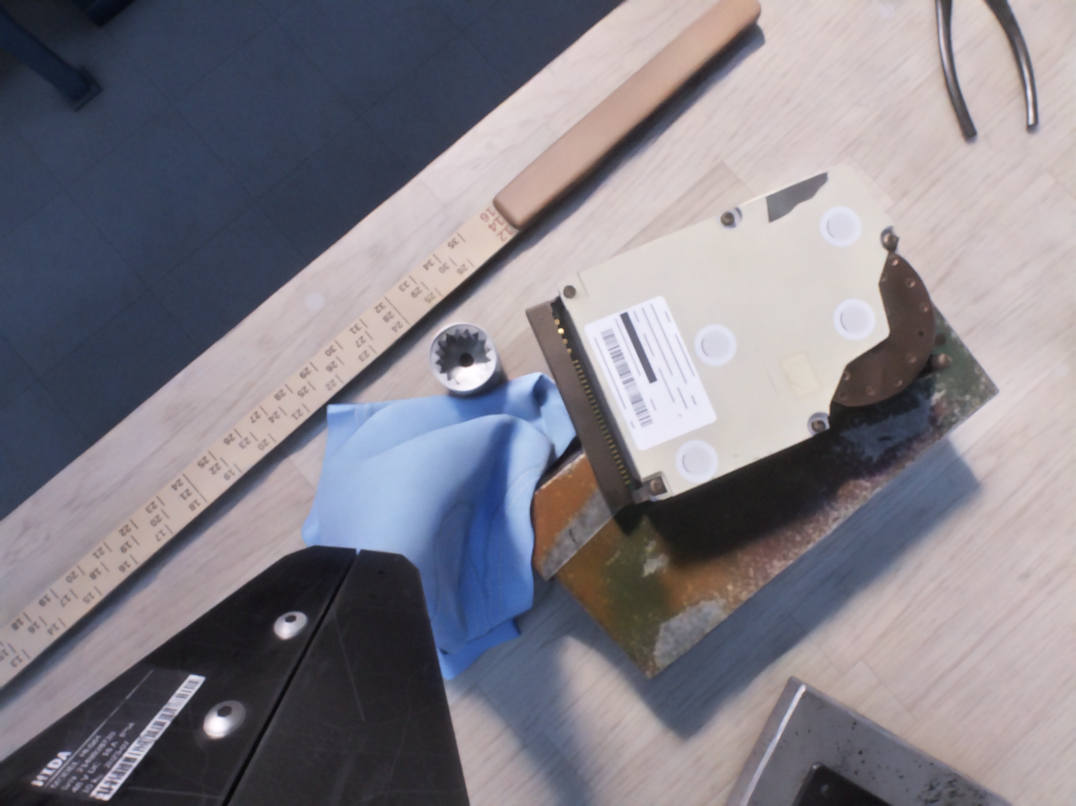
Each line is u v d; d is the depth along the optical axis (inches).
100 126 51.86
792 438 9.32
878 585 13.18
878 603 13.15
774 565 10.80
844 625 13.12
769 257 9.56
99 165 51.57
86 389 49.99
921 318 9.59
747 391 9.39
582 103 14.11
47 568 13.24
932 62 14.17
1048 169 13.95
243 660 4.10
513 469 11.15
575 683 13.02
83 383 50.03
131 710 3.66
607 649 13.08
